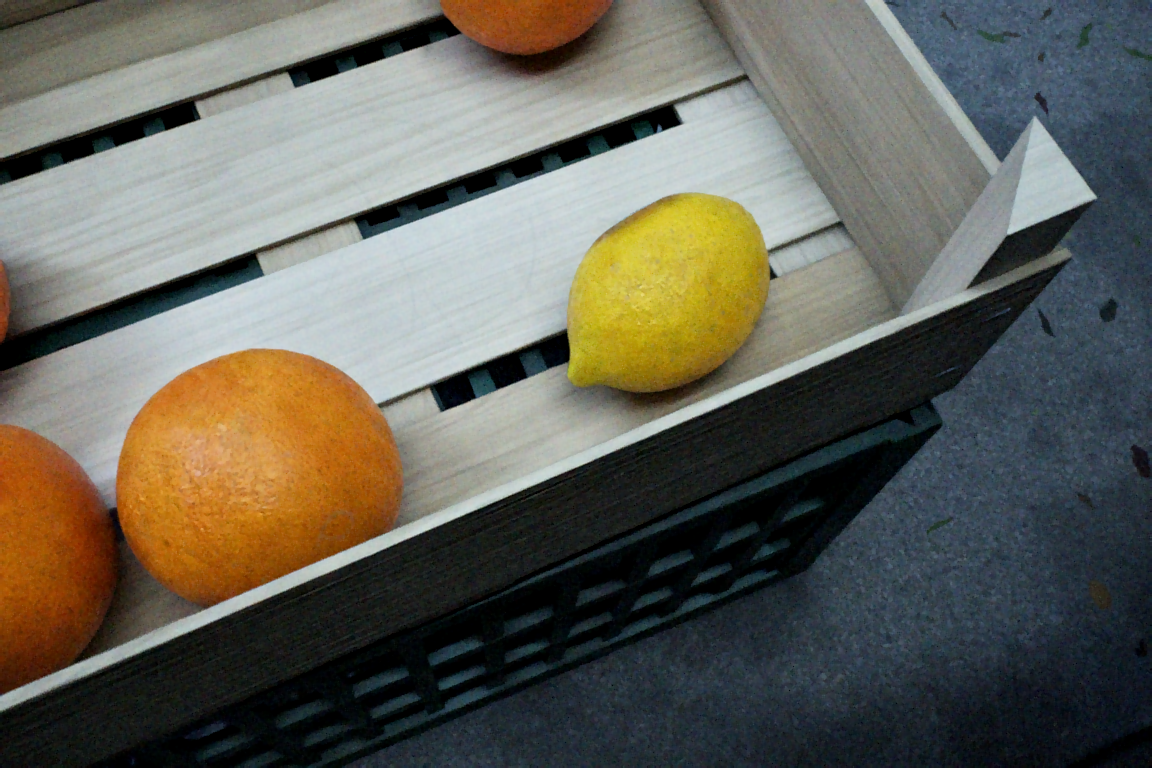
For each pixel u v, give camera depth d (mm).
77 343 426
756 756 593
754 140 465
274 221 440
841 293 437
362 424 338
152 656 288
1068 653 622
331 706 454
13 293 423
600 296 374
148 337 418
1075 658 621
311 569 292
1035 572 640
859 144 417
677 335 370
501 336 424
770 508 470
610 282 372
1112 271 724
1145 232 737
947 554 642
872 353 336
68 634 328
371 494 333
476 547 332
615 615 533
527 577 404
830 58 413
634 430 311
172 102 462
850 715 604
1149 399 688
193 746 446
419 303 428
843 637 621
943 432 673
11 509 316
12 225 435
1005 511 654
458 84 471
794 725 601
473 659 529
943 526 649
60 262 429
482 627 436
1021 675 616
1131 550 648
